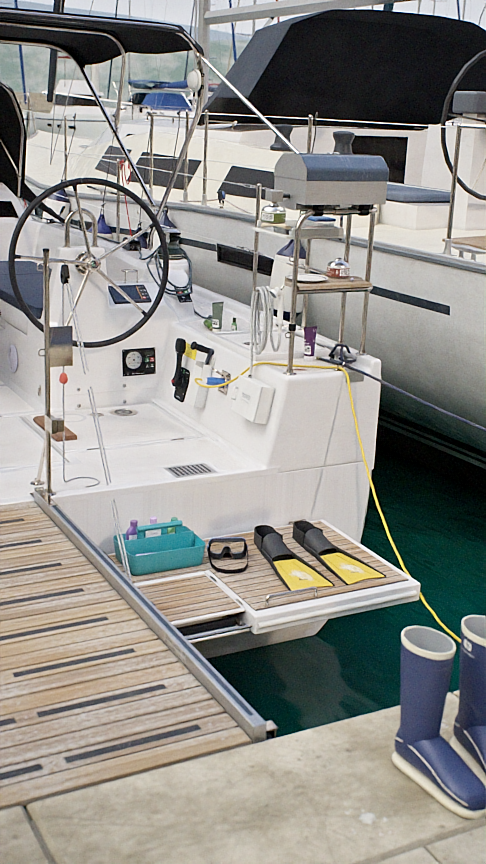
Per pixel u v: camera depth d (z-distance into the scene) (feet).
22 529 13.485
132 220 27.437
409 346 19.071
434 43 31.145
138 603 11.378
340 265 16.478
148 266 19.610
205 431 17.736
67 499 14.717
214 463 16.235
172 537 14.964
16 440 16.896
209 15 37.294
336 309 20.694
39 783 8.550
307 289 15.749
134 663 10.416
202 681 10.088
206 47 38.023
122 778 8.729
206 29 37.854
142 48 20.009
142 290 19.231
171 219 25.664
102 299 18.626
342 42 30.137
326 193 15.359
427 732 8.651
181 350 18.381
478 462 22.703
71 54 22.382
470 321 17.370
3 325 20.769
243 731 9.374
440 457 24.395
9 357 20.033
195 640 13.343
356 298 19.985
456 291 17.528
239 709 9.461
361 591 14.365
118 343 18.918
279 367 16.410
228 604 13.780
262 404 16.042
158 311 19.158
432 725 8.628
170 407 18.975
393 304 19.045
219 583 14.418
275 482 16.259
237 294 24.122
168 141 30.101
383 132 29.728
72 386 18.672
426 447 24.527
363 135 29.454
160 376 19.412
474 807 8.316
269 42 27.170
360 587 14.436
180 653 10.488
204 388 17.818
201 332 18.643
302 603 13.944
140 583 14.310
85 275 18.071
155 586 14.196
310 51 30.023
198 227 24.671
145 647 10.727
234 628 13.501
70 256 18.214
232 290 24.222
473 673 8.800
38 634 10.891
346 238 16.926
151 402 19.412
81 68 22.268
